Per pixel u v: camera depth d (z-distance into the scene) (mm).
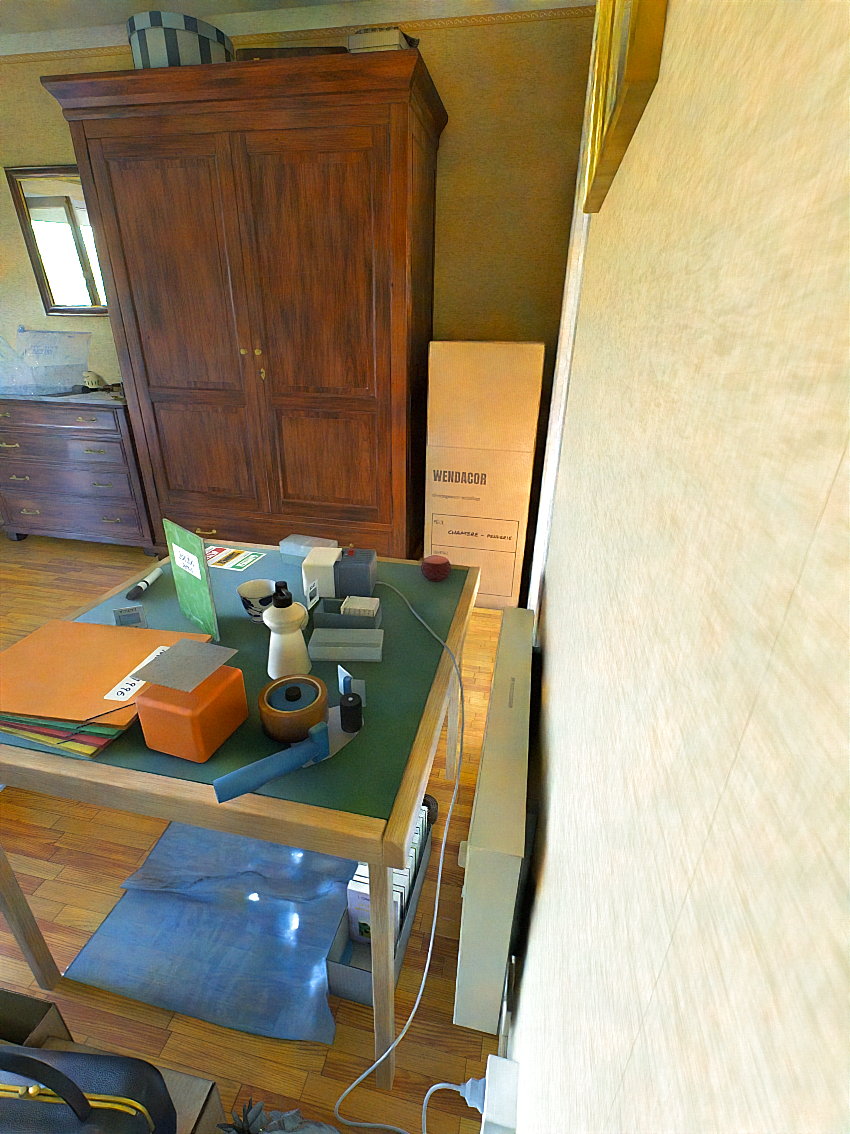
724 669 163
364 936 1124
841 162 125
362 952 1122
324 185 1987
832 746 106
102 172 2128
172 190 2104
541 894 628
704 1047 149
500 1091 660
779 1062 112
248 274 2171
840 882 99
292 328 2226
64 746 720
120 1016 1012
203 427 2498
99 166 2121
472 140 2299
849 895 96
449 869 1303
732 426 177
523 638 1163
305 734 738
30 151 2696
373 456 2386
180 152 2040
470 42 2168
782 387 144
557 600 859
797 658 122
